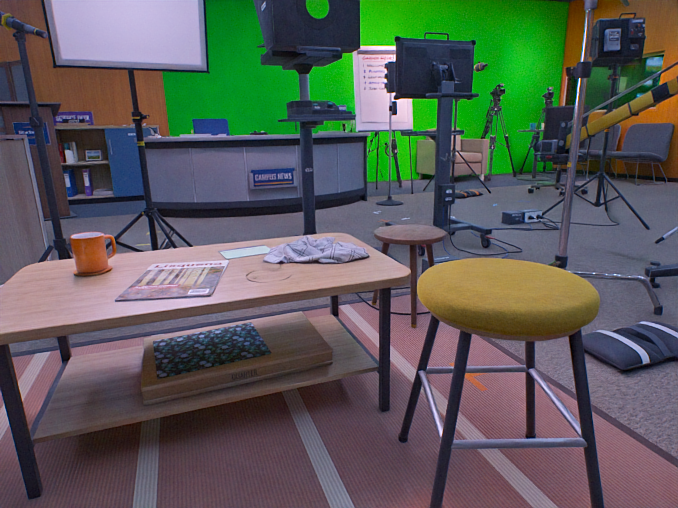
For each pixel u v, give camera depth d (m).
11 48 5.049
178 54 1.943
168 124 5.786
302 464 1.073
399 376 1.447
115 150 5.259
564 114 4.880
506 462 1.065
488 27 7.003
